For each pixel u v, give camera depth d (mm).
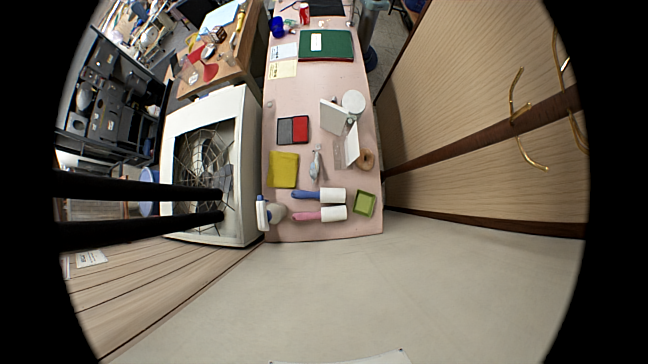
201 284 255
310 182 656
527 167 169
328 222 646
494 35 165
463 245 318
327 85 685
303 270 379
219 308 196
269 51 703
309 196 619
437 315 144
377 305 212
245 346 132
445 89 531
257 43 923
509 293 83
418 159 593
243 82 1252
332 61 695
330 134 669
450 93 504
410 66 778
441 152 438
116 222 101
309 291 281
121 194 126
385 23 1669
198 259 389
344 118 504
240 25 648
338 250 514
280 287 295
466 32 288
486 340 57
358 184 655
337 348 140
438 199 685
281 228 644
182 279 248
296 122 659
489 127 224
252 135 635
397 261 359
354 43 705
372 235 645
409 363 91
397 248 447
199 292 224
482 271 176
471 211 447
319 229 644
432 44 522
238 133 528
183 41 1710
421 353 98
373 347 132
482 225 375
